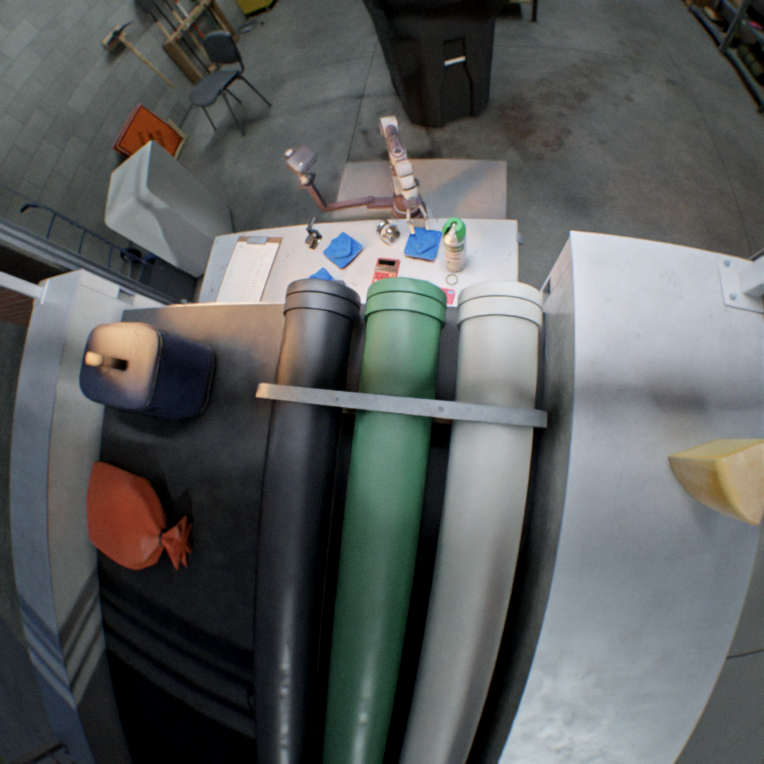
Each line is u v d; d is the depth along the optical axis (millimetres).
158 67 2226
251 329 755
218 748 616
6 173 1301
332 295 550
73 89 1533
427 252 990
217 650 661
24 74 1079
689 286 385
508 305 460
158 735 666
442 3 1060
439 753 376
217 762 609
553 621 369
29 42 961
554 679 351
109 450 830
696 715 268
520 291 460
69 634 640
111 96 1899
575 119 1775
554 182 1753
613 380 400
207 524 712
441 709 394
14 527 702
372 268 1057
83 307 758
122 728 703
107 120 1965
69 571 694
